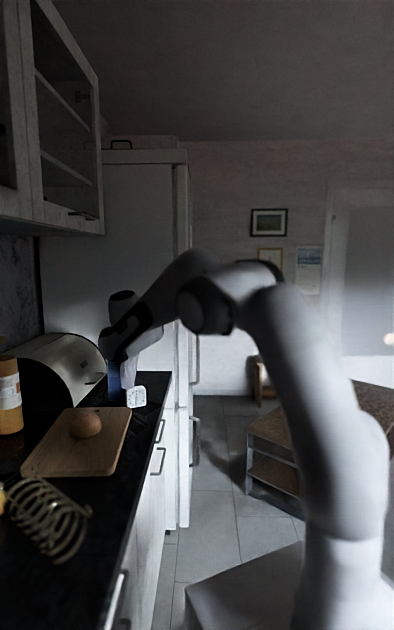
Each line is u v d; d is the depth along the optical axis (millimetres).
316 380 490
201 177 3208
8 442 965
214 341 3456
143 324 749
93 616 499
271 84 2105
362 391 2491
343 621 517
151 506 1231
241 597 665
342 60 1848
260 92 2208
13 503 591
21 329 1430
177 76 2009
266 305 514
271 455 1907
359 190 3173
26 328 1470
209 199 3237
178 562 1608
